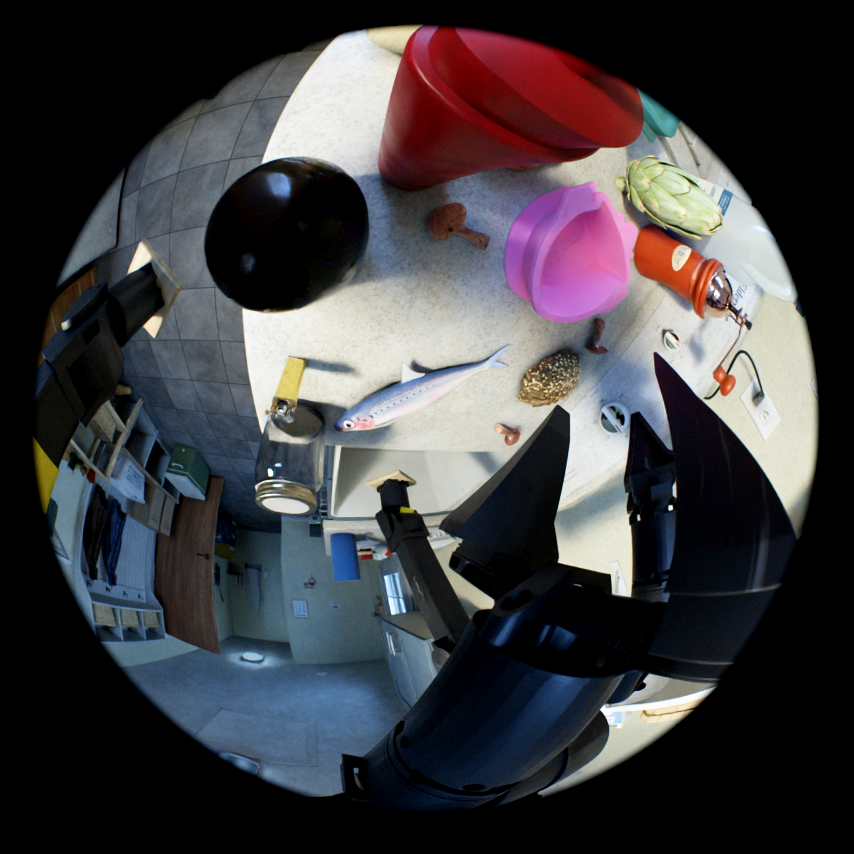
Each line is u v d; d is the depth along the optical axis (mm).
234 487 2117
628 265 134
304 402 270
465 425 387
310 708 612
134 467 747
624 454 302
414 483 508
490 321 236
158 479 1115
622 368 290
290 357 213
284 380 191
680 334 184
